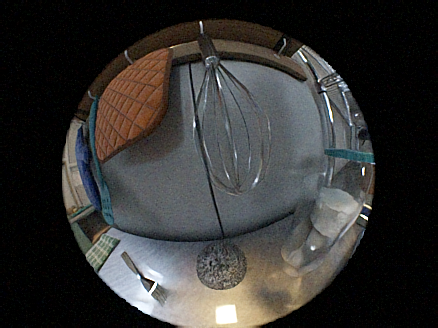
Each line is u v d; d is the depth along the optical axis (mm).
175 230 156
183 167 121
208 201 139
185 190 131
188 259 104
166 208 138
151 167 116
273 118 108
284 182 143
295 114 105
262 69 74
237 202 144
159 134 103
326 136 120
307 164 138
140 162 111
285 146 123
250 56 53
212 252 83
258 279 54
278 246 96
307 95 86
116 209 133
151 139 104
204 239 169
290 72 62
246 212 153
